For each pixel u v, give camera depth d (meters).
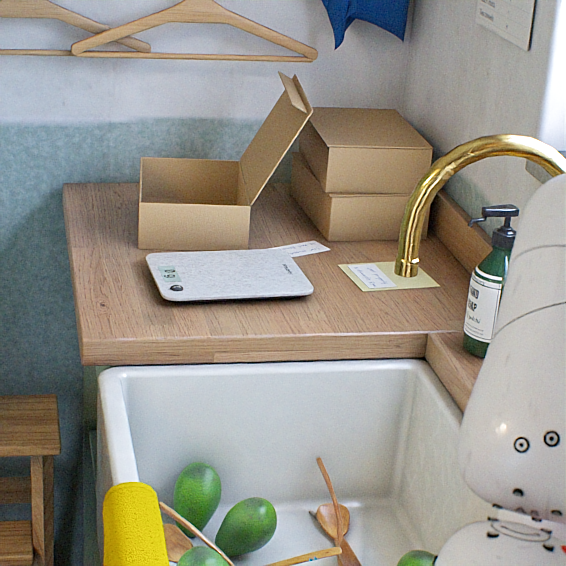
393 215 1.982
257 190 1.874
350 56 2.193
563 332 0.622
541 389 0.607
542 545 0.572
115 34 2.025
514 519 0.960
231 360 1.628
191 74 2.147
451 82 1.999
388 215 1.979
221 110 2.184
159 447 1.637
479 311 1.582
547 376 0.610
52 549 2.346
